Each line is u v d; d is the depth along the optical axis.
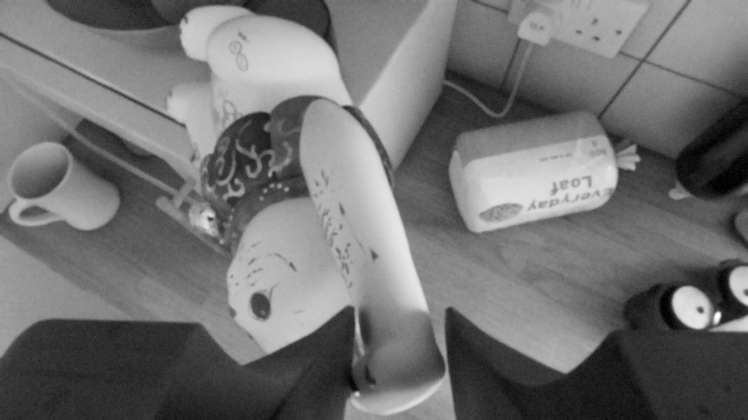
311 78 0.241
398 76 0.457
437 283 0.607
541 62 0.625
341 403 0.128
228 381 0.051
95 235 0.663
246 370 0.057
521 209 0.544
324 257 0.184
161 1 0.381
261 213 0.199
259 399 0.062
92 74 0.434
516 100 0.711
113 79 0.430
